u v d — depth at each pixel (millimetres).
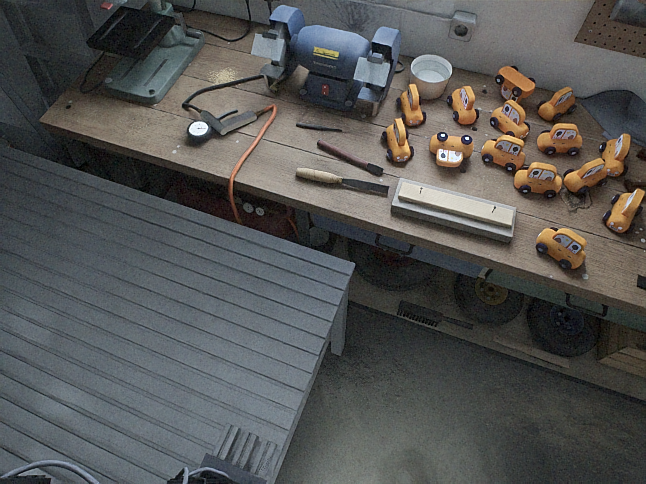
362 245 1774
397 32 1140
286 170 1207
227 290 1118
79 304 1108
